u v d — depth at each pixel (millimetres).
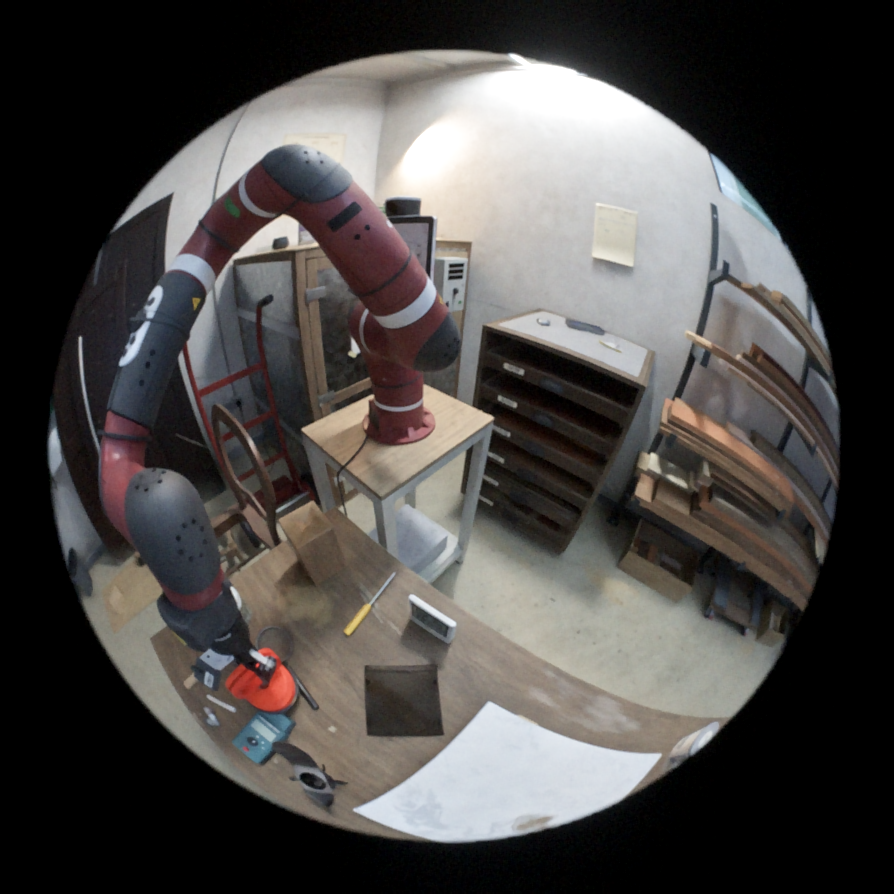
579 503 1232
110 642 422
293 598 530
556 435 1369
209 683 196
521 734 322
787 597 568
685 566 1375
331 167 232
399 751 317
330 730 330
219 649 232
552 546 1442
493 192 1294
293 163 197
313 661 434
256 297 1197
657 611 1196
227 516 985
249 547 1376
